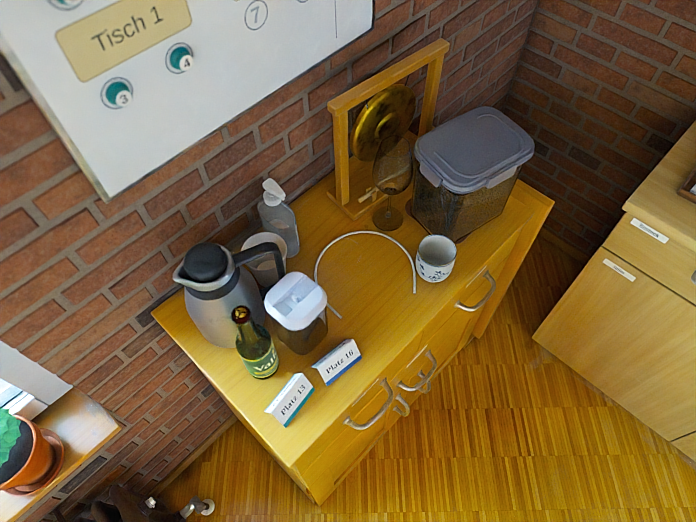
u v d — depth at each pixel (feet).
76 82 1.997
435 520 5.127
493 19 4.443
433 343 4.054
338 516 5.158
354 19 3.004
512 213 3.699
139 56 2.129
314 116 3.368
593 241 6.377
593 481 5.303
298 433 2.879
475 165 3.000
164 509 4.796
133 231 2.771
